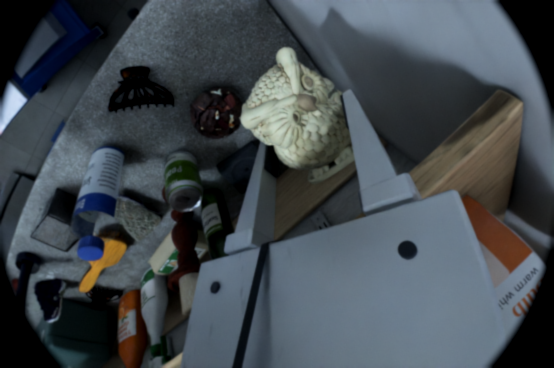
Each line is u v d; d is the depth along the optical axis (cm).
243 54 42.7
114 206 34.1
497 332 5.1
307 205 54.3
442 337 6.0
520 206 20.3
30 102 100.8
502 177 16.2
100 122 40.7
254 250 12.5
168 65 39.4
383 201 9.9
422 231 7.8
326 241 10.0
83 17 90.8
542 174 14.2
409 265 7.5
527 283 10.7
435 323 6.3
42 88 95.9
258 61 44.4
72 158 42.4
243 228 15.2
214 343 10.9
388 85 27.6
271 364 8.7
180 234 44.3
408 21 15.7
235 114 45.5
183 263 40.3
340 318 8.1
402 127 35.0
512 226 25.0
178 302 67.8
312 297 9.1
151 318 58.6
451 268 6.7
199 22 37.2
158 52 37.7
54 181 43.4
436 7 12.5
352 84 39.4
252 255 12.4
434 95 20.6
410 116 29.2
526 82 10.5
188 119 46.5
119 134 43.3
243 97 47.7
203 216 53.4
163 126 45.5
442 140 26.3
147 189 52.5
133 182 50.3
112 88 38.2
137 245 61.4
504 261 12.0
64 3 71.0
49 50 77.3
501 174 15.7
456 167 12.4
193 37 38.2
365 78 32.2
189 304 35.1
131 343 59.9
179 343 62.5
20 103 37.7
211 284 13.2
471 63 13.6
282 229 55.9
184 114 45.6
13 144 107.4
